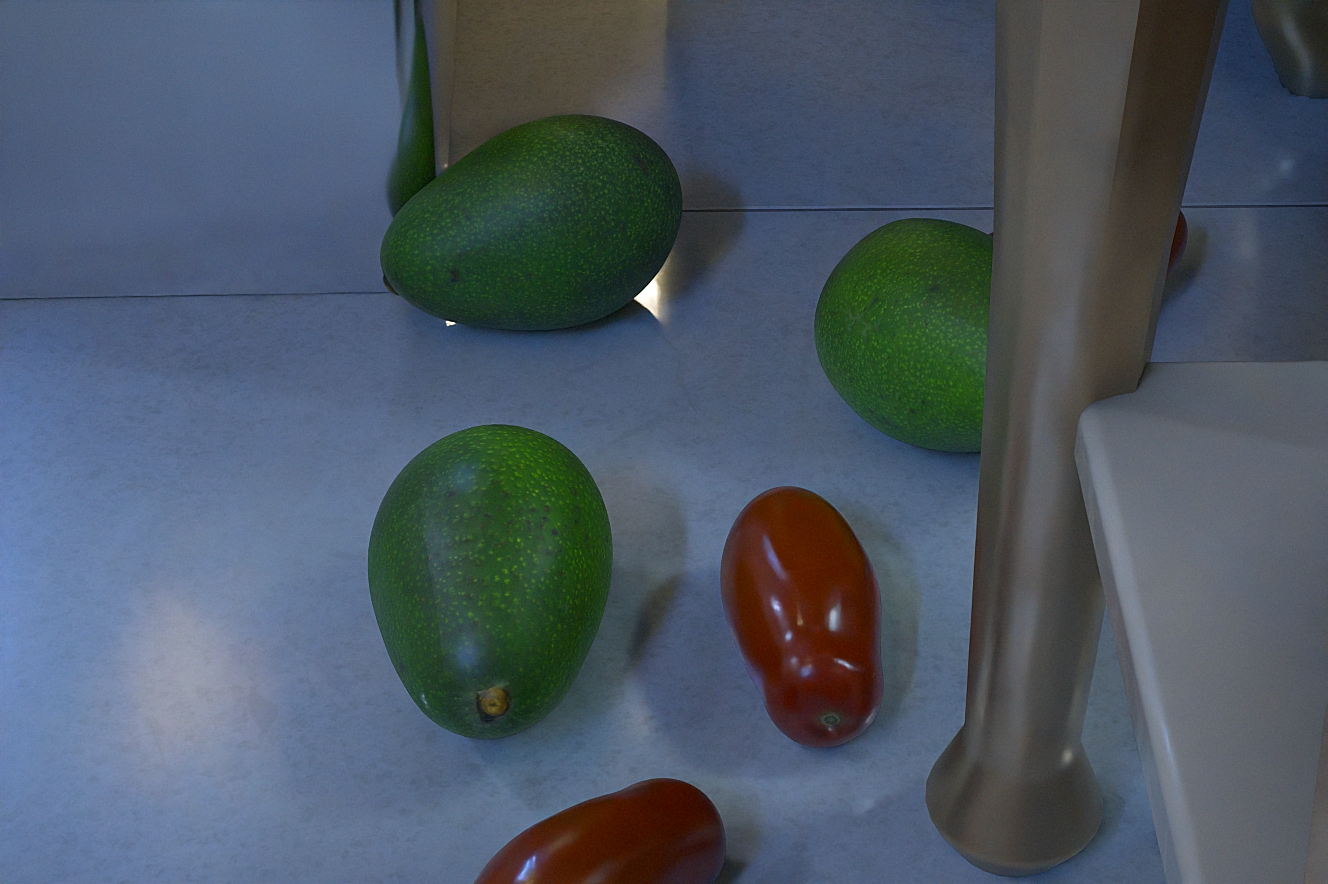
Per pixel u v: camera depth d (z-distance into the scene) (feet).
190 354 2.871
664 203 2.817
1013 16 1.803
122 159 2.828
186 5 2.708
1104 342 1.931
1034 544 2.062
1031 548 2.066
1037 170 1.842
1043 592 2.088
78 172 2.837
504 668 2.291
